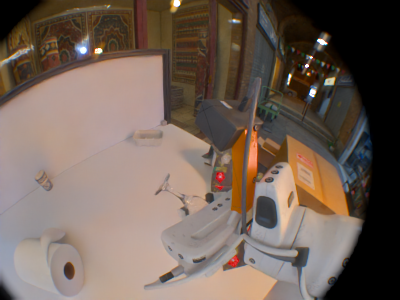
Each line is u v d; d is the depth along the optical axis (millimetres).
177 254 130
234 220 143
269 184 84
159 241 431
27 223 398
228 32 1340
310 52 2969
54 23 775
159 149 817
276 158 1086
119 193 586
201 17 1396
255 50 1644
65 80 438
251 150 118
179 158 754
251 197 137
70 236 410
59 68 364
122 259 374
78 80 486
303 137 2543
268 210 86
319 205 430
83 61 423
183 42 2050
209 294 275
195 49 1990
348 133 1268
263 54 1985
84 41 1427
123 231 455
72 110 554
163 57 695
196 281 316
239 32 1214
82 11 945
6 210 406
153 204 547
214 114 111
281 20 1385
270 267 73
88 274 311
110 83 615
